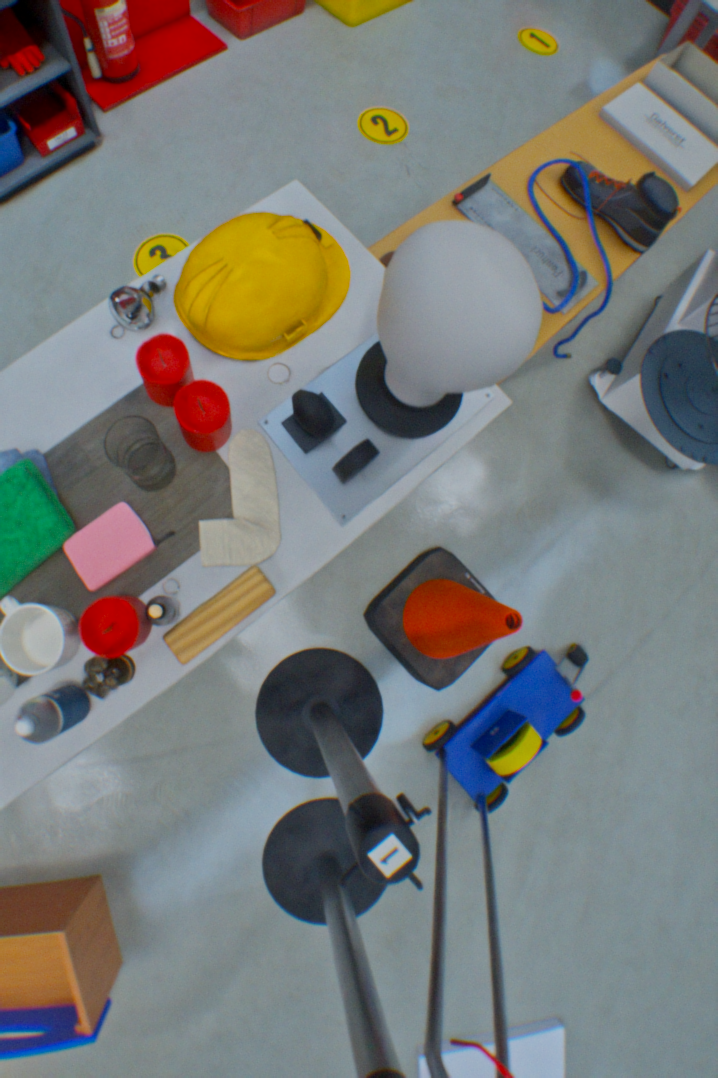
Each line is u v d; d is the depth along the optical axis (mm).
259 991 1190
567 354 1792
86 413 887
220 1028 1150
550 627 1528
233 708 1452
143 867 1301
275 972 1210
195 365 917
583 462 1695
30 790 1359
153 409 889
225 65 2242
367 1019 664
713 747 1397
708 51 2340
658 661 1489
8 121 1784
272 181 2030
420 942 1238
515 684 1409
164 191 2010
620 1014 1136
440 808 1079
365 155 2081
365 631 1526
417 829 1345
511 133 2146
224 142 2092
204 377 910
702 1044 1072
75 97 1886
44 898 1176
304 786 1385
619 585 1567
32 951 1078
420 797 1375
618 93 1632
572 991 1171
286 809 1363
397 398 841
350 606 1548
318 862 1280
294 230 861
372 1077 539
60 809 1346
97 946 1115
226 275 824
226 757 1408
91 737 728
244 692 1467
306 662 1477
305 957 1225
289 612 1541
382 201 2009
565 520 1633
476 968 1208
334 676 1457
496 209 1442
